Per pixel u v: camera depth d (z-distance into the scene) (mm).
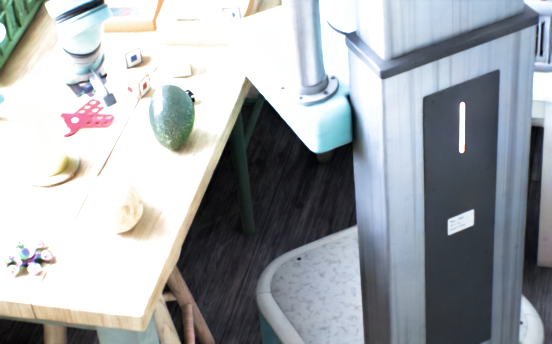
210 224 2863
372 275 1964
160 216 1760
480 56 1727
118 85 2020
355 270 2355
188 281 2723
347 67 1852
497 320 2085
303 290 2324
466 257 1952
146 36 2127
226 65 2040
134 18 2130
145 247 1712
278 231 2826
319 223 2836
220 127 1910
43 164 1820
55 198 1809
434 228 1880
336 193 2913
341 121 1795
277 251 2775
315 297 2307
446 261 1935
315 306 2289
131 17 2133
